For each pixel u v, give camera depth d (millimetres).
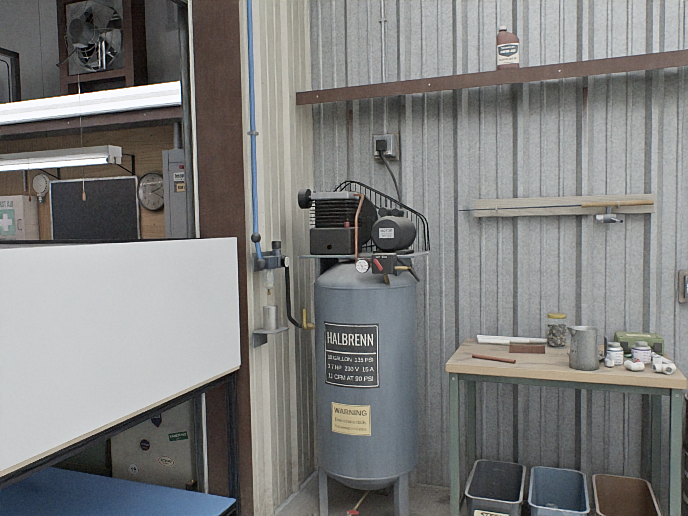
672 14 2728
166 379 2176
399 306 2711
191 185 2874
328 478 3400
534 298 3027
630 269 2858
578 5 2859
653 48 2738
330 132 3374
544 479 2851
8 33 4177
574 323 2965
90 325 1826
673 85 2744
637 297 2854
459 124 3080
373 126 3280
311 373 3457
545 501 2850
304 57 3354
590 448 2968
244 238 2695
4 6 4174
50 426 1685
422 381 3269
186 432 3106
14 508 2619
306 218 3385
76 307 1774
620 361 2453
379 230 2746
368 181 3310
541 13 2926
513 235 3041
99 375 1862
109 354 1903
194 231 2850
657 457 2750
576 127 2904
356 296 2663
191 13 2718
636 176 2823
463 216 3104
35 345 1637
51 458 1719
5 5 4170
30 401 1622
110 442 3382
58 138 4017
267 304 2893
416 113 3188
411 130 3200
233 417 2649
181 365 2261
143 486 2817
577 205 2831
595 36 2850
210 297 2445
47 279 1674
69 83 3750
